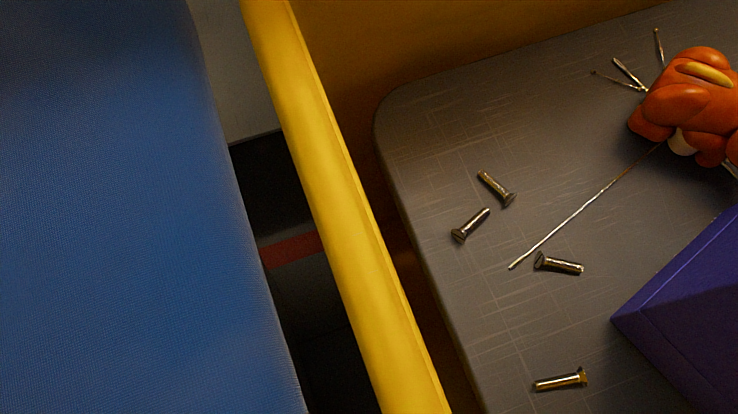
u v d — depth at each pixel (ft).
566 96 1.495
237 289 0.761
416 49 1.581
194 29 0.991
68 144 0.828
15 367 0.721
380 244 0.805
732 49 1.557
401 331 0.745
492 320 1.268
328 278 3.355
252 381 0.708
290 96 0.882
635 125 1.405
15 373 0.719
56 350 0.722
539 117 1.470
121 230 0.769
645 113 1.325
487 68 1.527
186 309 0.729
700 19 1.596
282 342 0.782
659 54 1.549
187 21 0.964
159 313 0.726
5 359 0.726
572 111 1.477
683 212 1.371
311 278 3.354
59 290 0.748
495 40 1.688
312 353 3.189
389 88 1.719
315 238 3.448
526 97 1.493
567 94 1.497
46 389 0.708
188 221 0.780
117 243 0.762
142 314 0.726
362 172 2.194
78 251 0.763
